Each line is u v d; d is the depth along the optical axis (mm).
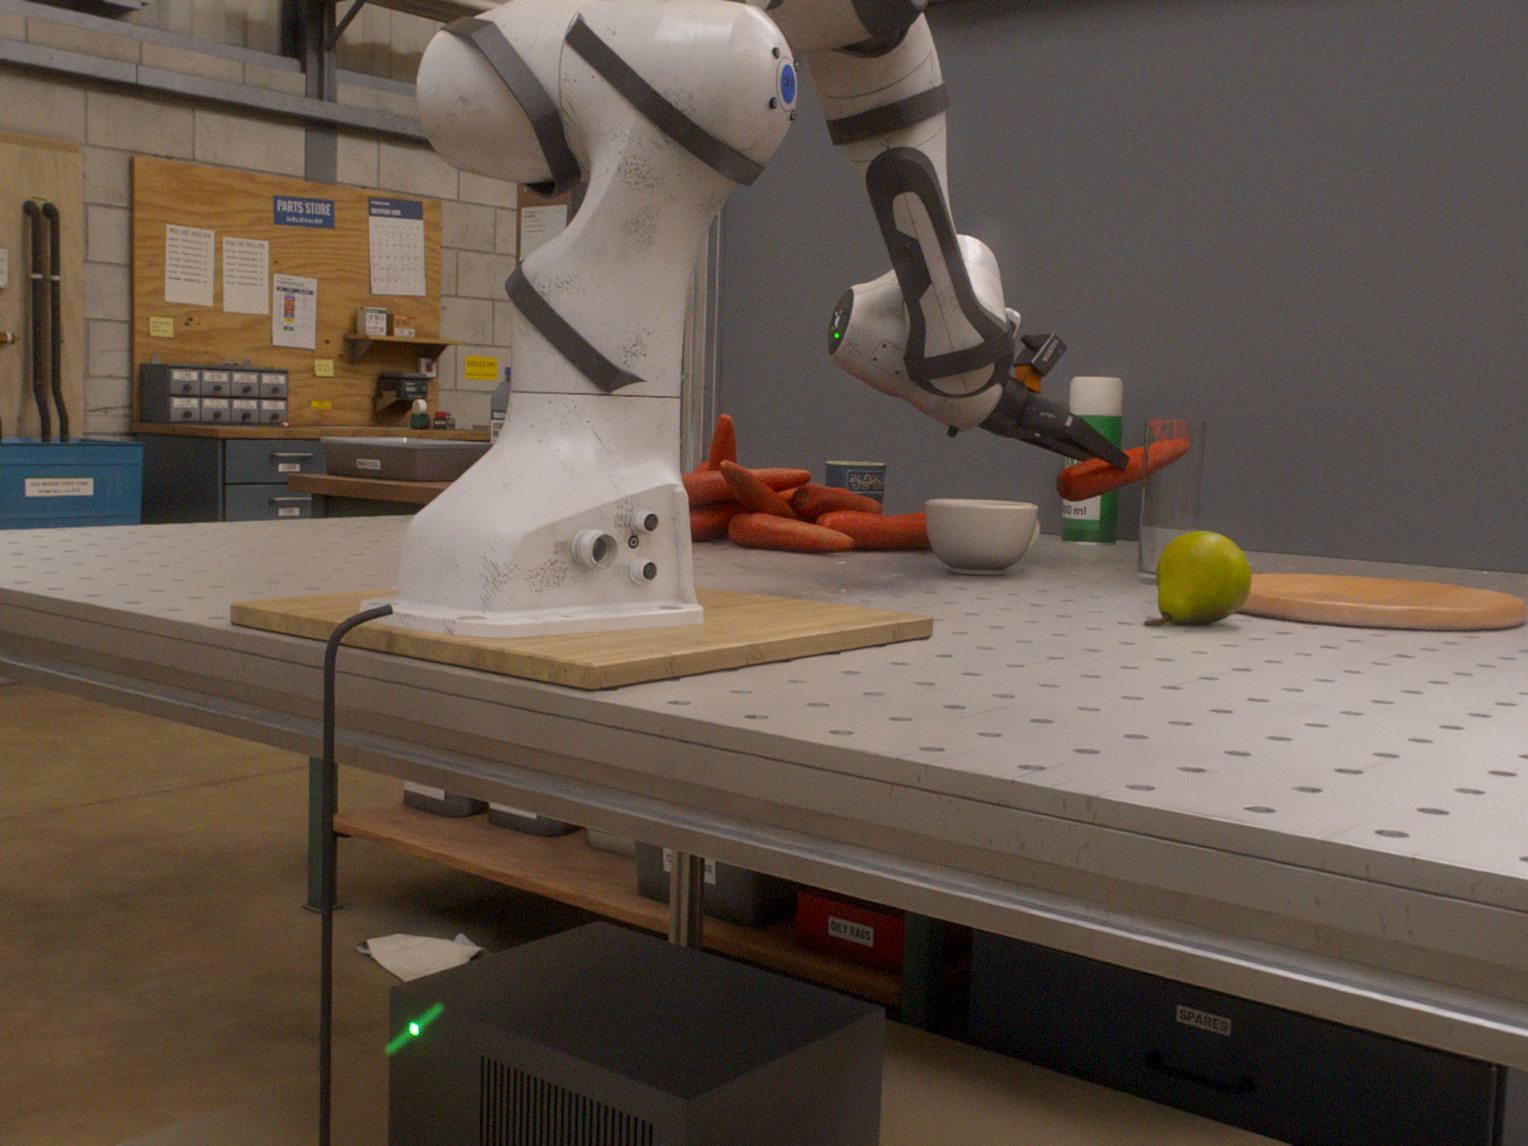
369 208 7247
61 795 4300
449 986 1833
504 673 905
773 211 2397
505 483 999
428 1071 1793
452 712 915
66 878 3582
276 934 3259
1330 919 612
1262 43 1935
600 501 1005
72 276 6211
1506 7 1768
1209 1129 1965
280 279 6935
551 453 1014
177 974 3019
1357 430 1889
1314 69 1898
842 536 1704
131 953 3123
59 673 1199
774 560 1643
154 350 6528
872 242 2292
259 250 6847
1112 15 2051
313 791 3399
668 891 2870
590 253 1013
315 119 7003
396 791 4464
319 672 988
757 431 2437
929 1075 2095
